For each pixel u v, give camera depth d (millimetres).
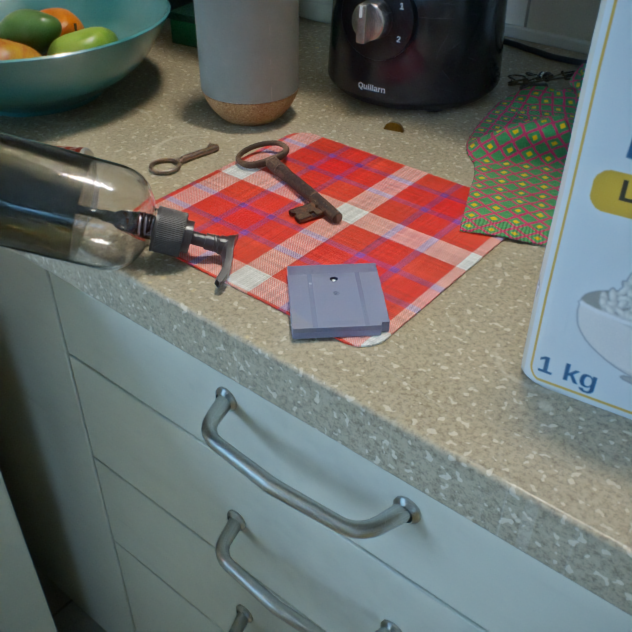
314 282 480
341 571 586
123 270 508
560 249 368
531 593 453
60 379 767
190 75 795
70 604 1306
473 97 713
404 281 495
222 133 681
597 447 383
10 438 965
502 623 485
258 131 684
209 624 821
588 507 353
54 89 651
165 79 786
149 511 780
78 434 806
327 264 510
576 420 398
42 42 715
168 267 511
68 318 687
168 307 487
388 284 492
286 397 449
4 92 641
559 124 615
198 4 631
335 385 419
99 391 719
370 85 705
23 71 621
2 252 712
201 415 612
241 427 580
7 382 873
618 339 375
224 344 465
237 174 614
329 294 469
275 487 500
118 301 526
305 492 565
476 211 562
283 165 602
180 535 757
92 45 706
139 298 506
